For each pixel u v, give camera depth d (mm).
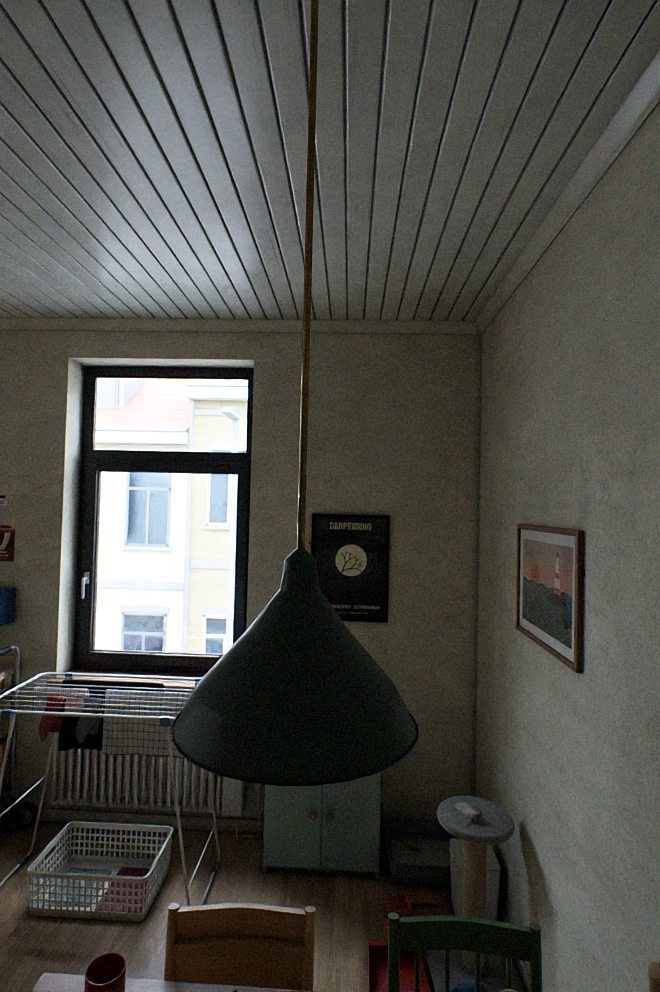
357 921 2364
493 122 1445
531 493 2131
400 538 3004
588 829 1570
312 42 825
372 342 3045
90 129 1511
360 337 3049
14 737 2963
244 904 1339
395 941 1287
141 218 1980
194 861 2733
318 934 2287
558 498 1854
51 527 3102
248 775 630
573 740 1687
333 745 650
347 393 3043
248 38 1203
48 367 3132
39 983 1202
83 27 1185
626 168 1438
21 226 2060
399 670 2982
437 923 1301
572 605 1697
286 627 744
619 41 1187
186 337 3098
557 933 1777
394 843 2847
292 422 3053
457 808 2176
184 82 1333
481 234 2035
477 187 1738
